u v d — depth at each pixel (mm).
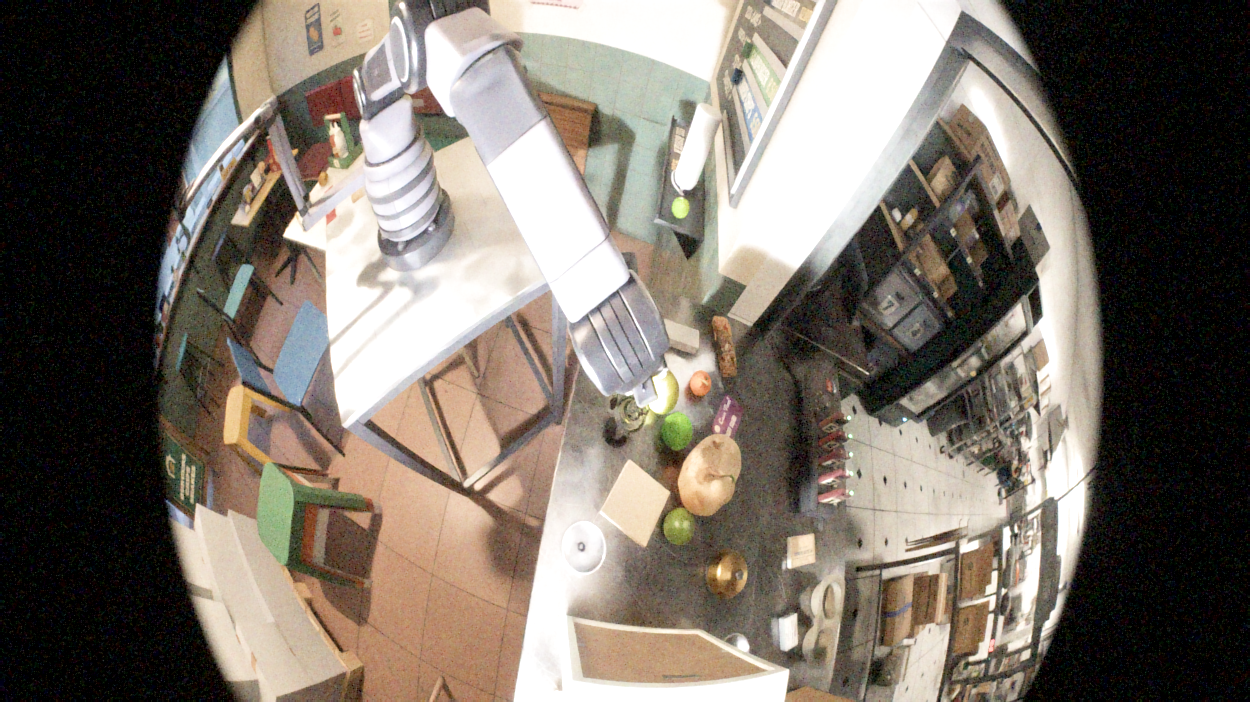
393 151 367
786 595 534
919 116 248
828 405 660
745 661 292
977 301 947
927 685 1119
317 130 1253
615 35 1065
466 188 662
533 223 171
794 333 817
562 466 511
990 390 1658
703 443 503
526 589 1174
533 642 390
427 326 513
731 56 758
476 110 142
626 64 1179
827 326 875
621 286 203
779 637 494
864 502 1745
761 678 227
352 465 1109
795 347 795
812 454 620
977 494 2375
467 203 644
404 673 819
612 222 2006
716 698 214
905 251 1043
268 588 420
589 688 201
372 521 1055
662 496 505
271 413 951
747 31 606
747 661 292
